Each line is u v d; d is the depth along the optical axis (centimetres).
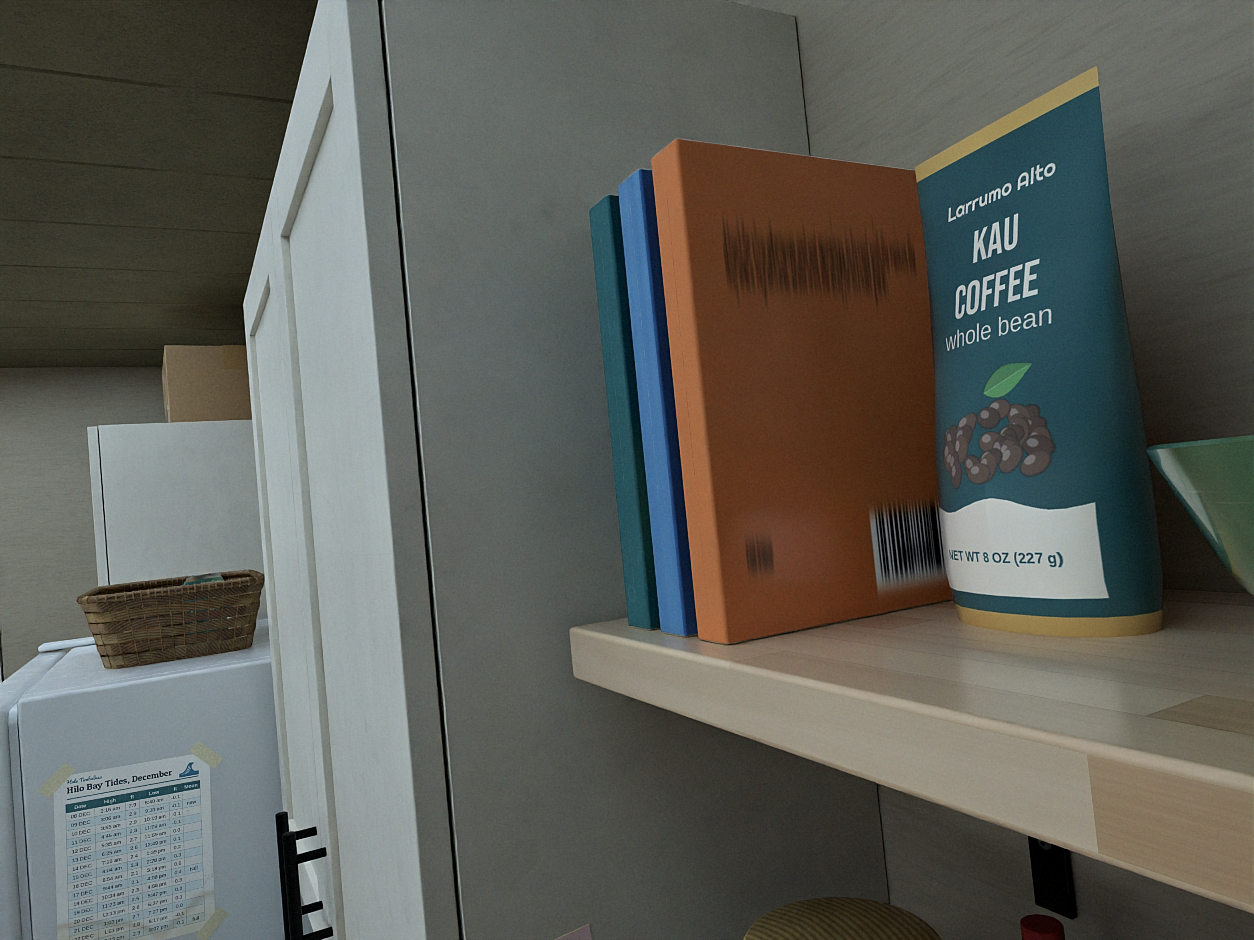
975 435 36.4
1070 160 33.9
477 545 49.2
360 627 62.0
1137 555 32.3
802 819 58.4
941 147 53.0
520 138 52.6
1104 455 32.5
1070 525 32.8
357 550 61.0
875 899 60.8
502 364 50.8
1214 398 40.0
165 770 121.7
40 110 115.0
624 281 45.6
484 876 47.9
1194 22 39.7
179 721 123.0
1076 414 32.9
